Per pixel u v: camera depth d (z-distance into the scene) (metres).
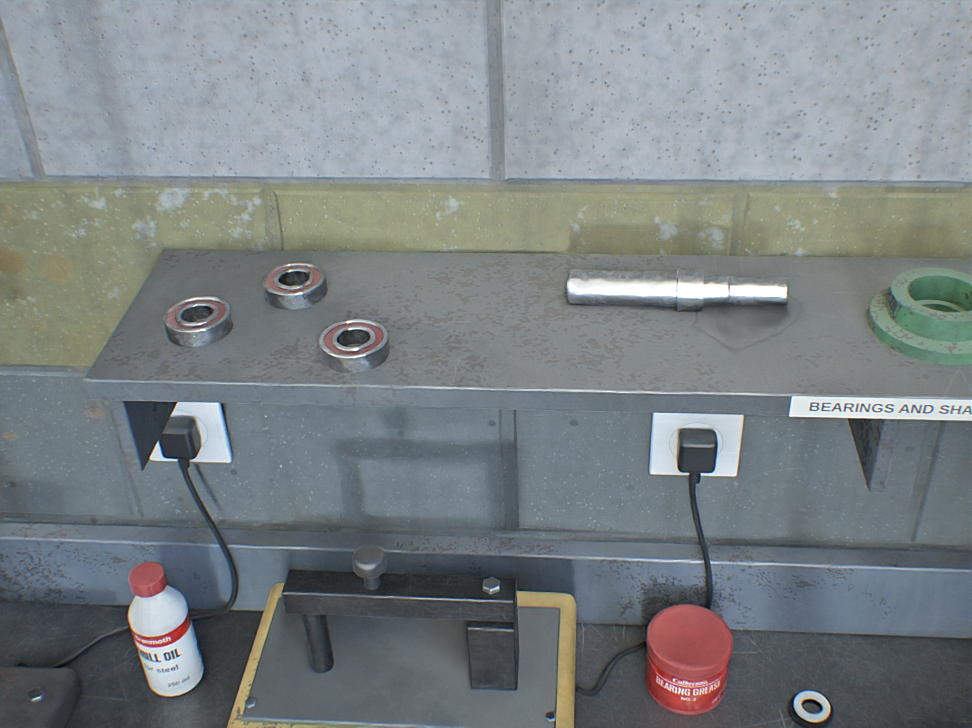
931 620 1.151
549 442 1.096
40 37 0.897
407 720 0.955
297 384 0.824
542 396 0.811
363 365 0.829
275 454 1.134
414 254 0.973
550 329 0.871
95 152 0.952
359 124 0.918
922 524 1.118
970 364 0.815
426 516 1.167
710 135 0.899
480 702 0.967
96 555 1.196
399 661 1.006
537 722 0.948
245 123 0.926
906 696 1.108
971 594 1.126
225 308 0.885
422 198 0.952
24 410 1.128
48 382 1.104
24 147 0.957
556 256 0.962
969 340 0.819
